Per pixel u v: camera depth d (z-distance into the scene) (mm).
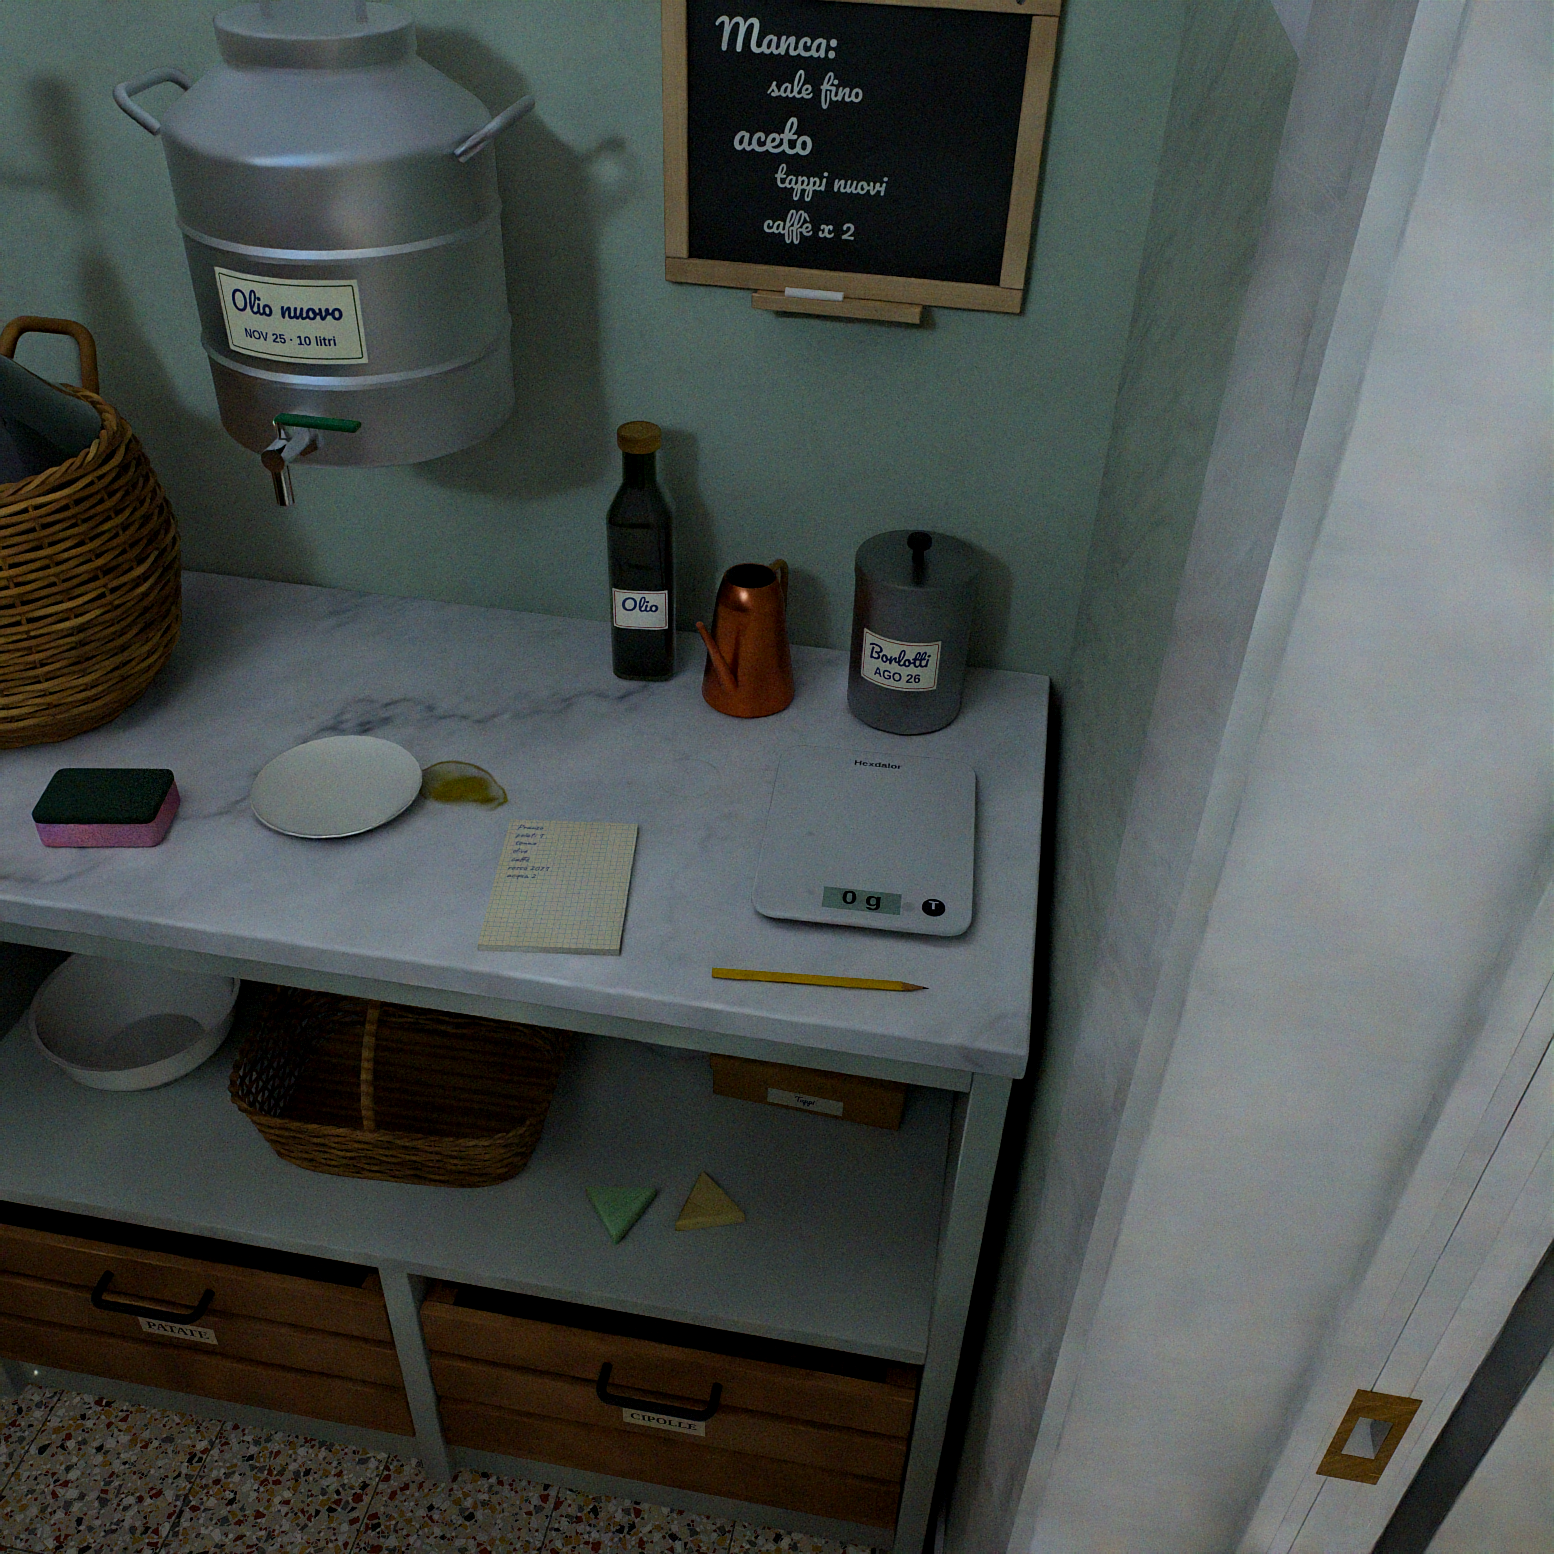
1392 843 463
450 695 1359
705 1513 1621
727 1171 1477
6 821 1195
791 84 1136
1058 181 1154
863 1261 1400
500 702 1353
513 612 1479
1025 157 1133
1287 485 408
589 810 1231
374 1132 1379
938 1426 1395
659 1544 1597
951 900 1129
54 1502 1612
